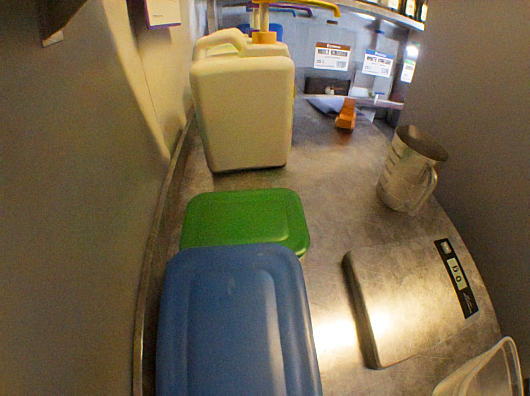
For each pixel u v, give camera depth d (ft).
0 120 0.171
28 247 0.279
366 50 2.881
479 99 0.886
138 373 0.532
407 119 1.804
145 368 0.573
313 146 1.771
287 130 1.301
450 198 1.383
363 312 0.796
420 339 0.644
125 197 0.817
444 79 1.168
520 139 0.618
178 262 0.722
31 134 0.289
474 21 0.595
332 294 0.938
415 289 0.808
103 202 0.649
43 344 0.230
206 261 0.736
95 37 0.456
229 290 0.665
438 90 1.280
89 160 0.566
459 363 0.575
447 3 0.727
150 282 0.823
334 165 1.597
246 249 0.766
